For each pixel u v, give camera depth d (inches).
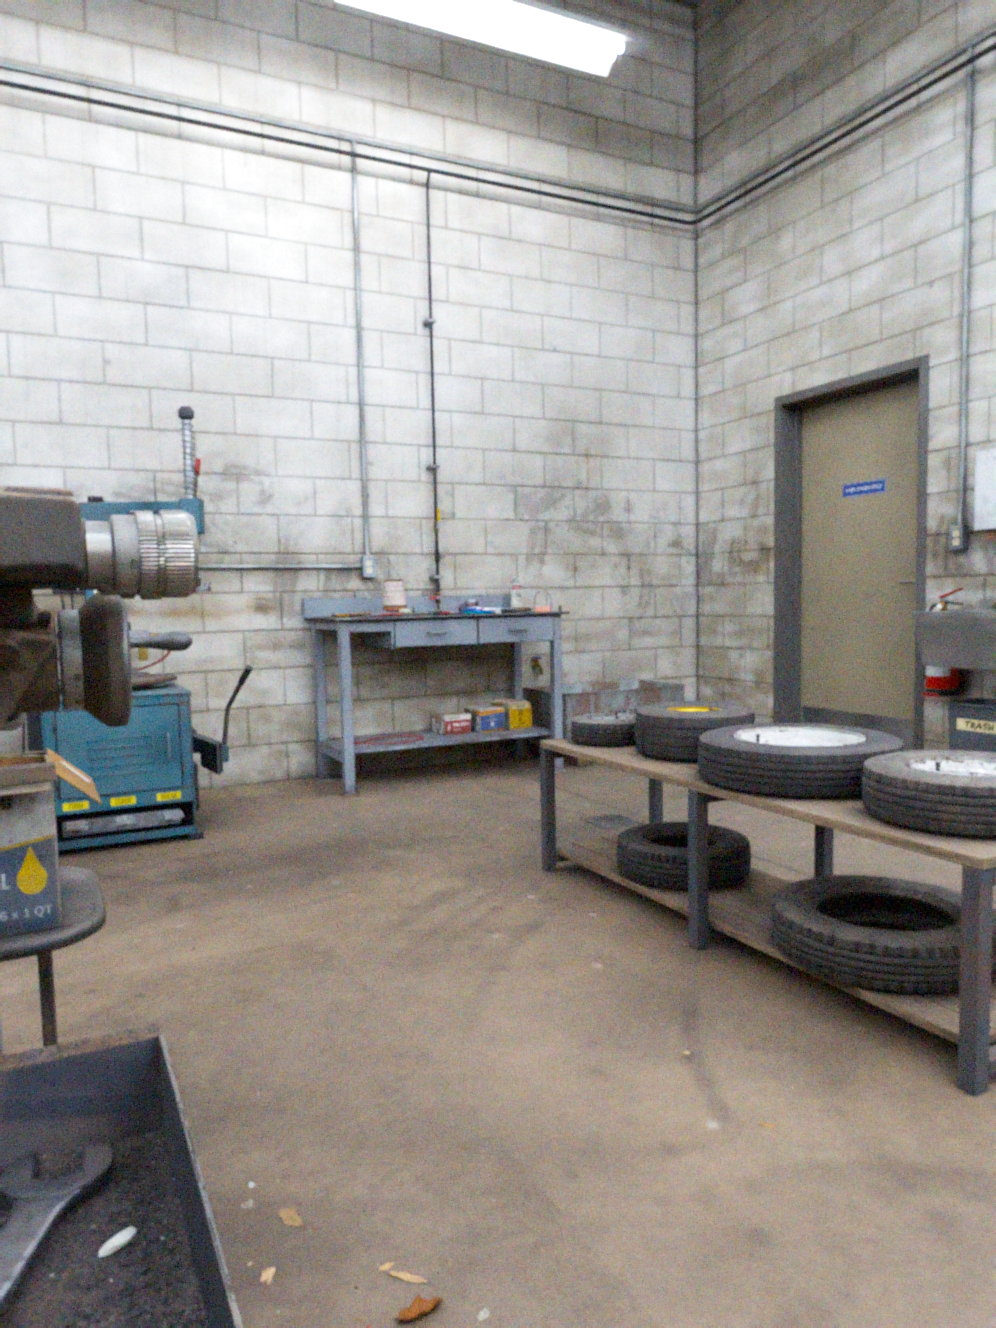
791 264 204.93
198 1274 22.15
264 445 188.45
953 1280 49.91
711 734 96.75
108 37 171.09
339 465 195.73
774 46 205.94
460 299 205.72
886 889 92.44
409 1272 51.36
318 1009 84.80
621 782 185.26
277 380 188.78
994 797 70.42
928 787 72.66
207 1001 87.01
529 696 215.71
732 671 229.98
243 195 183.48
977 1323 46.95
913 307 177.46
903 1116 65.57
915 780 73.47
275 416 189.06
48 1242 23.81
